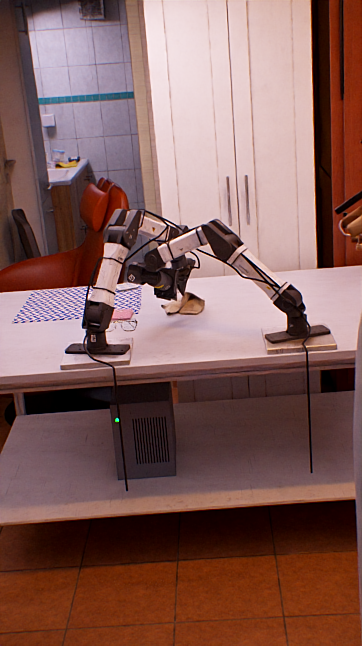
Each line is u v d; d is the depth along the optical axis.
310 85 3.454
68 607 2.852
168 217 3.626
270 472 3.110
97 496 3.042
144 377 2.745
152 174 4.160
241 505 2.924
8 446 3.472
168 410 3.055
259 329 2.952
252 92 3.472
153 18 3.385
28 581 3.004
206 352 2.781
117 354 2.767
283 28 3.397
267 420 3.516
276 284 2.741
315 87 3.963
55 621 2.791
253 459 3.211
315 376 3.842
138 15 3.940
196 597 2.847
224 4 3.365
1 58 5.127
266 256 3.681
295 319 2.765
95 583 2.961
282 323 2.992
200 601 2.826
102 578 2.985
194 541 3.152
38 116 5.501
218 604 2.805
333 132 3.538
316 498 2.921
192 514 3.326
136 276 2.938
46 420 3.679
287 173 3.570
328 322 2.966
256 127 3.514
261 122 3.508
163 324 3.078
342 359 2.726
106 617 2.788
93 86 6.460
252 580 2.910
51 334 3.065
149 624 2.739
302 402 3.656
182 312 3.164
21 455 3.388
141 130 4.096
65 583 2.976
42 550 3.176
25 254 5.057
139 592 2.895
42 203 5.448
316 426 3.432
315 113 4.019
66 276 4.442
